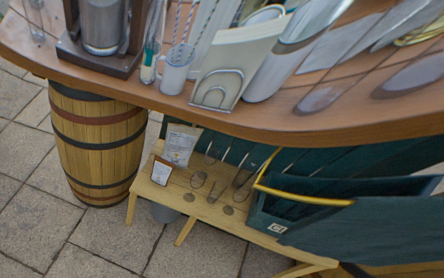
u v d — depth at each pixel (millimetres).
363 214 792
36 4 1017
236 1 756
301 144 743
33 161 1996
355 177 1288
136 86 847
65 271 1589
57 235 1702
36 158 2009
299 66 808
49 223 1745
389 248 872
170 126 1188
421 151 1207
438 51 751
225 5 748
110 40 840
